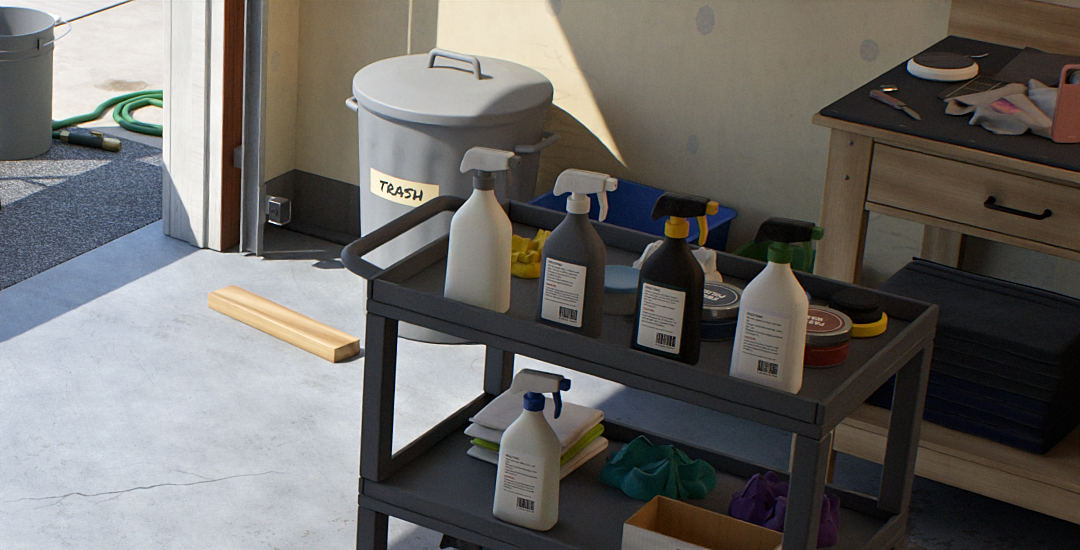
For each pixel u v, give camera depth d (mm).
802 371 3635
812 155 5560
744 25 5560
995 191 4607
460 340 5825
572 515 3956
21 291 6099
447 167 5610
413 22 6130
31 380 5615
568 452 4070
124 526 4973
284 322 5842
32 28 7078
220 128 6210
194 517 5012
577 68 5874
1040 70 4988
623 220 5842
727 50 5608
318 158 6464
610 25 5779
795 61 5510
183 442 5330
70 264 6266
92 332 5871
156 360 5725
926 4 5273
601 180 3620
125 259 6302
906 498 3906
